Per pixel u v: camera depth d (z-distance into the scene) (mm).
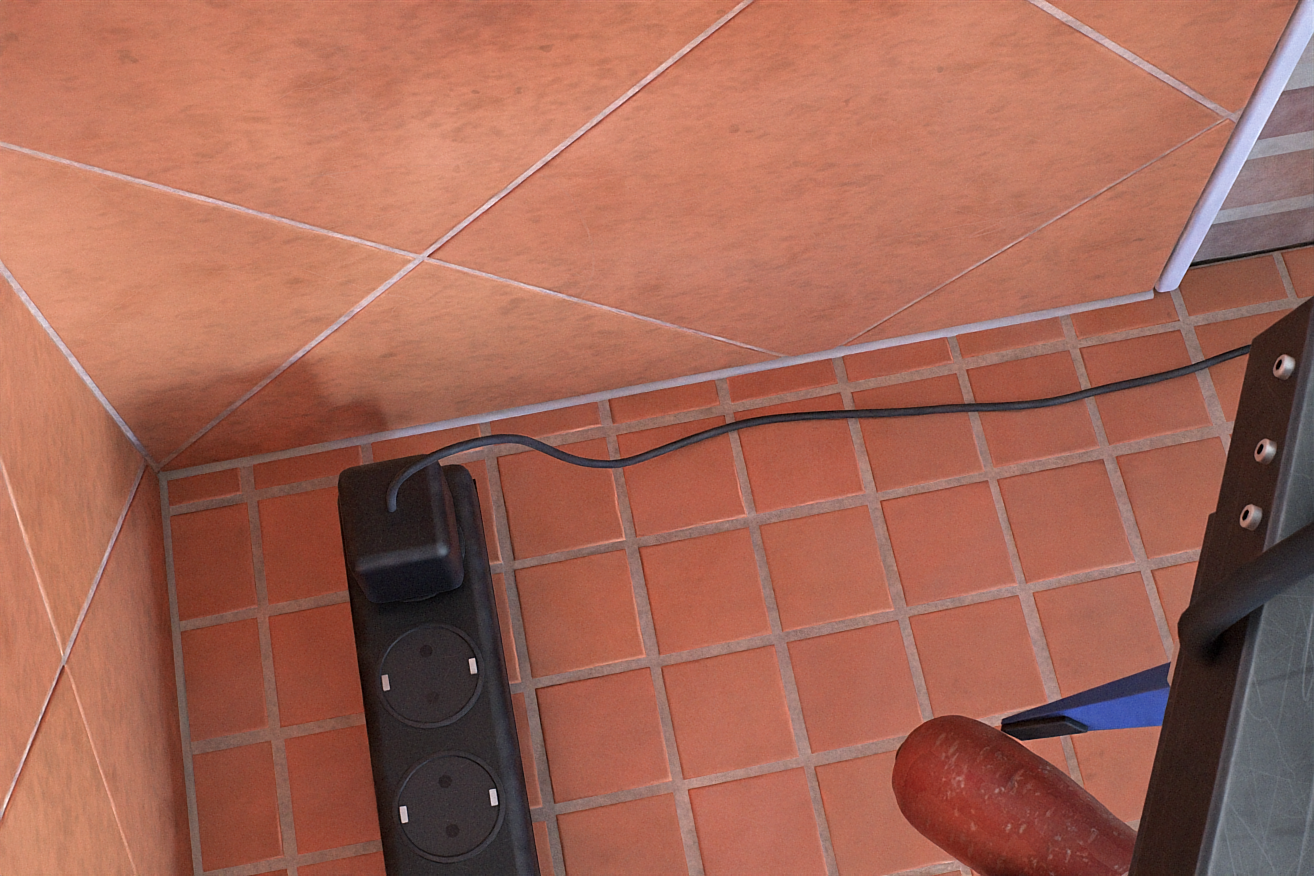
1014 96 599
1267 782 289
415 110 537
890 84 577
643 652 712
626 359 730
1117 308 771
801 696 704
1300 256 781
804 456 745
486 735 657
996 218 679
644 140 579
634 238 638
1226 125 647
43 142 513
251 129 529
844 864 677
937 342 765
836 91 574
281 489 742
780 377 760
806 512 736
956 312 752
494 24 506
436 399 730
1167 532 729
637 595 722
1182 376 758
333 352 673
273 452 746
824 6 529
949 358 762
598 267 653
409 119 541
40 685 534
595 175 593
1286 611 300
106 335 626
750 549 729
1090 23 566
